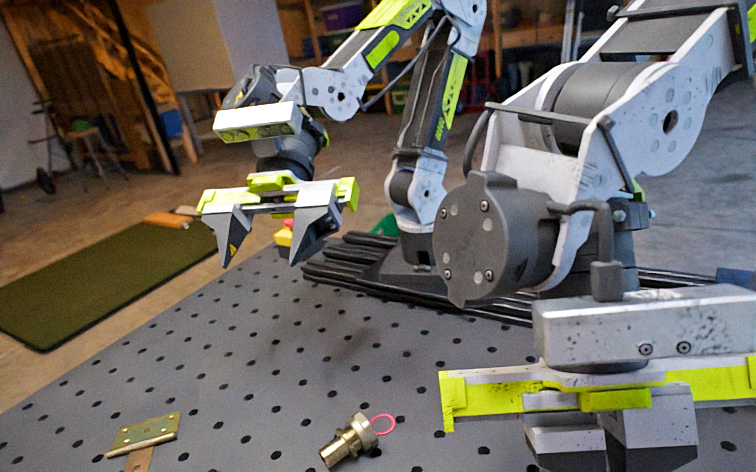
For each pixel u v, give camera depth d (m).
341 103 0.562
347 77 0.557
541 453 0.266
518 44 5.291
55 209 4.972
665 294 0.209
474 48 0.670
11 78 5.904
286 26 7.855
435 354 0.627
